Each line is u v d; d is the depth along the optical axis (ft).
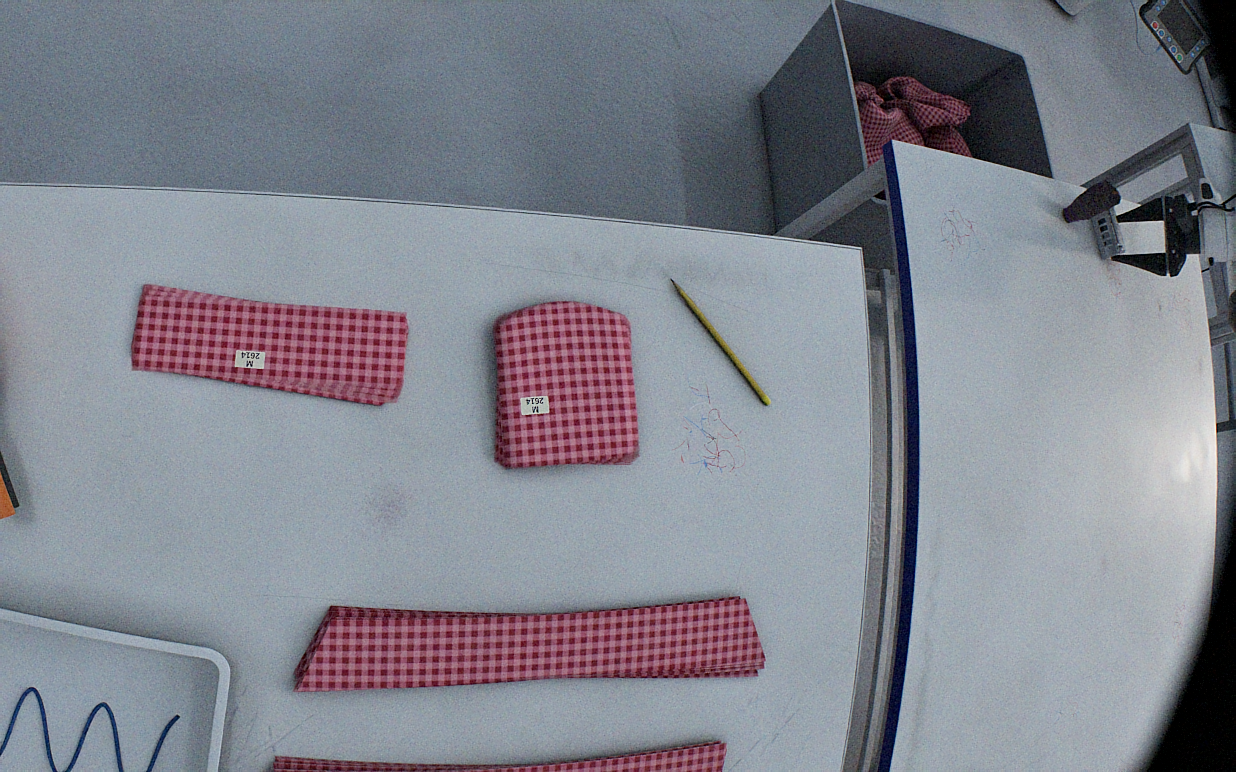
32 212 2.921
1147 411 2.769
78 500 2.705
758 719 2.421
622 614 2.499
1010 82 4.604
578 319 2.714
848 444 2.603
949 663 2.643
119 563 2.657
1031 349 2.900
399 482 2.671
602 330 2.704
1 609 2.513
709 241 2.785
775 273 2.749
